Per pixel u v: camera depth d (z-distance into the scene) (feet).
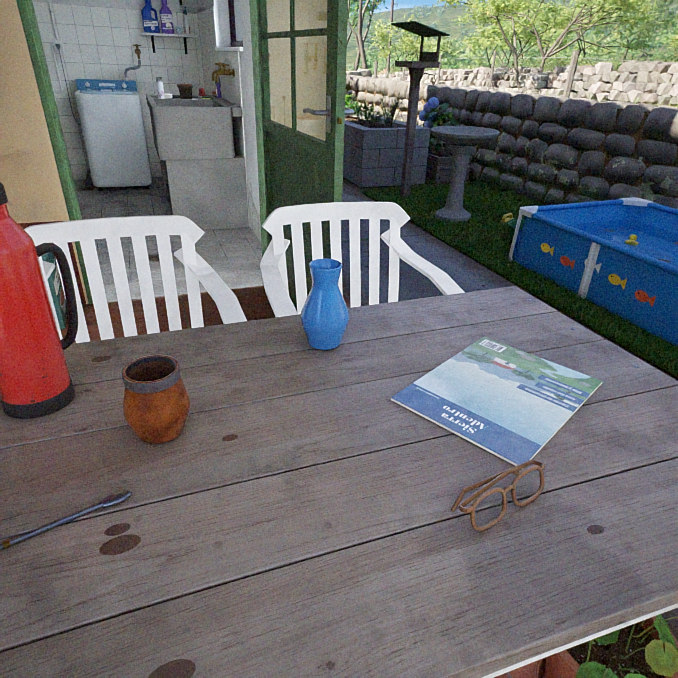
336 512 1.926
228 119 12.054
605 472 2.157
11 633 1.519
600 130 13.878
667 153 12.137
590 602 1.642
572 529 1.890
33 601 1.603
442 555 1.774
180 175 12.280
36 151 7.824
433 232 13.072
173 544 1.788
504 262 11.256
